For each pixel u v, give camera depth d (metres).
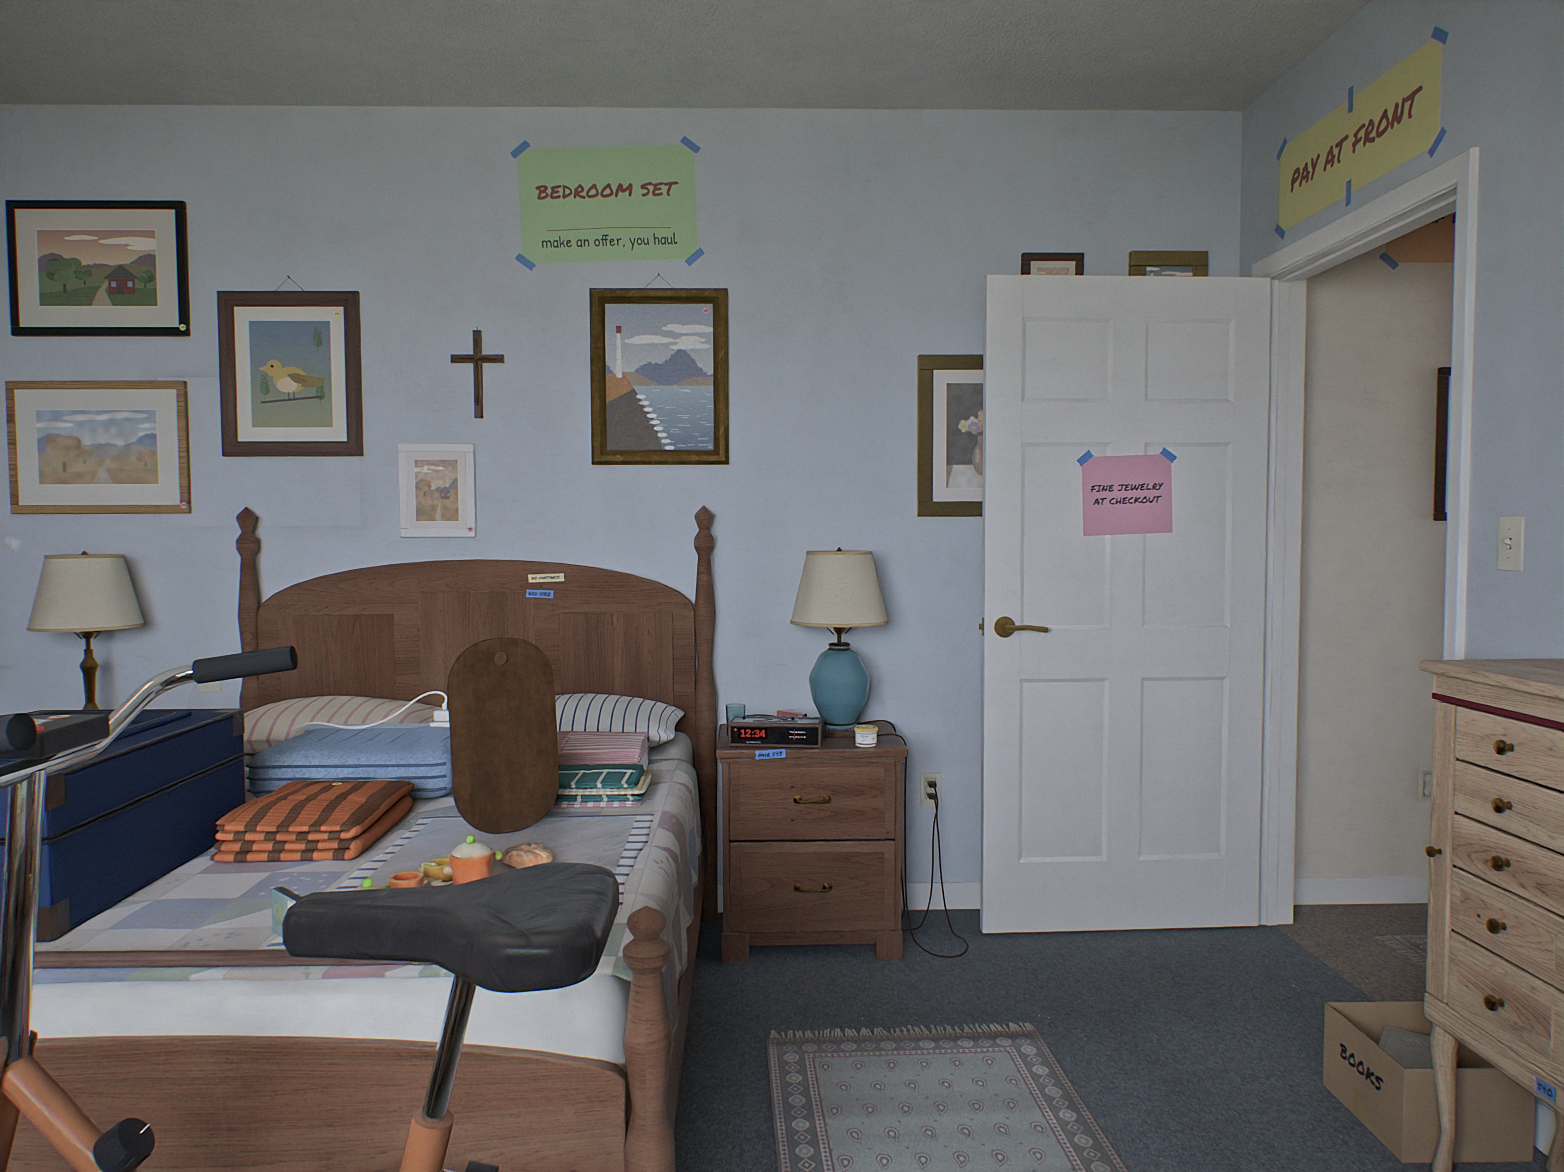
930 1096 2.317
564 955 0.950
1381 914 3.428
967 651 3.459
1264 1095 2.332
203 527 3.378
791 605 3.437
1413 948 3.134
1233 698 3.261
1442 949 1.982
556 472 3.397
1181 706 3.255
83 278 3.312
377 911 1.022
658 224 3.364
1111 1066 2.461
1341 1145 2.141
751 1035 2.620
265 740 2.874
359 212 3.340
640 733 2.796
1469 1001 1.898
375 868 1.929
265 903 1.753
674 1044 1.885
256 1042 1.424
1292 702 3.312
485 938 0.954
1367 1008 2.369
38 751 0.986
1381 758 3.512
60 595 3.076
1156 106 3.352
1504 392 2.223
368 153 3.331
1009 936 3.255
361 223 3.342
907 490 3.428
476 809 2.117
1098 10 2.733
